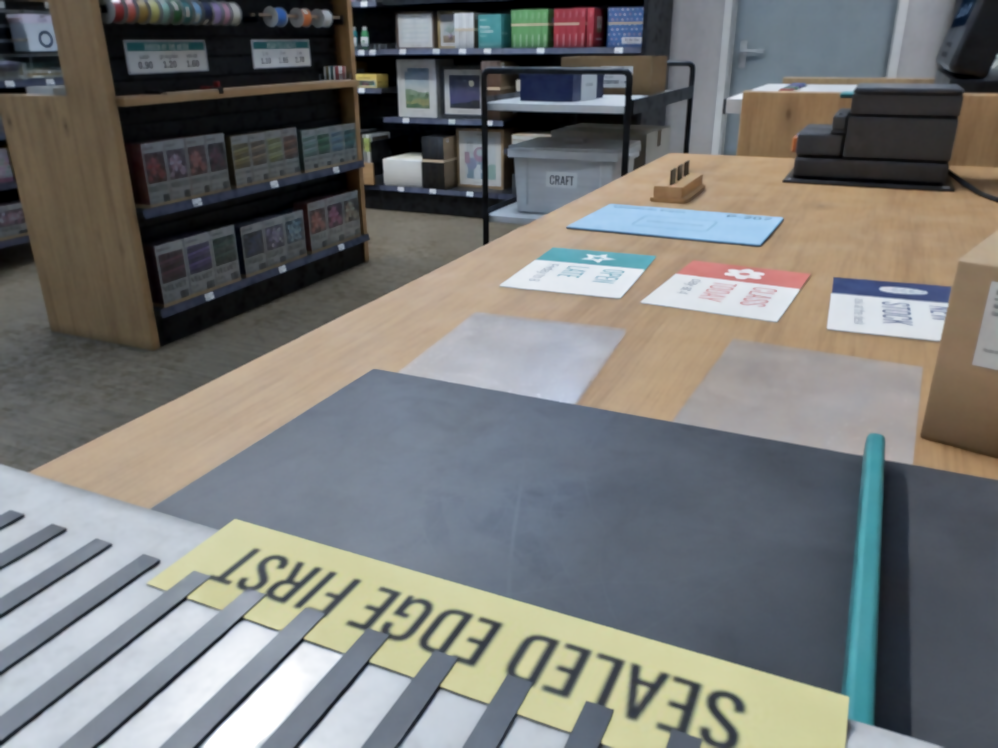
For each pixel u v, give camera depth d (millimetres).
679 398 444
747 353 507
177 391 2722
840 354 504
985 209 923
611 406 436
